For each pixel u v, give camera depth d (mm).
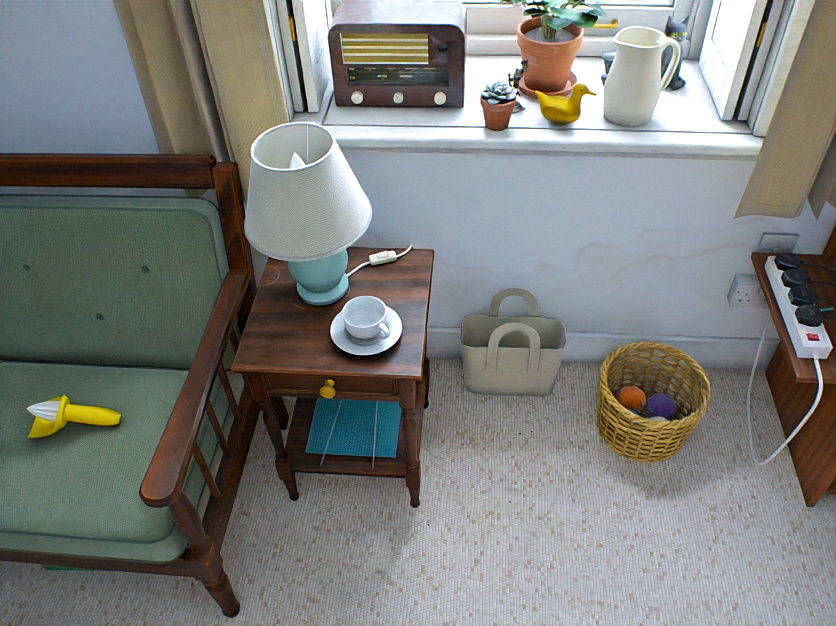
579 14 1517
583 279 1905
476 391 2039
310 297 1523
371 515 1798
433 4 1578
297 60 1578
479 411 2011
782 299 1608
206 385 1377
